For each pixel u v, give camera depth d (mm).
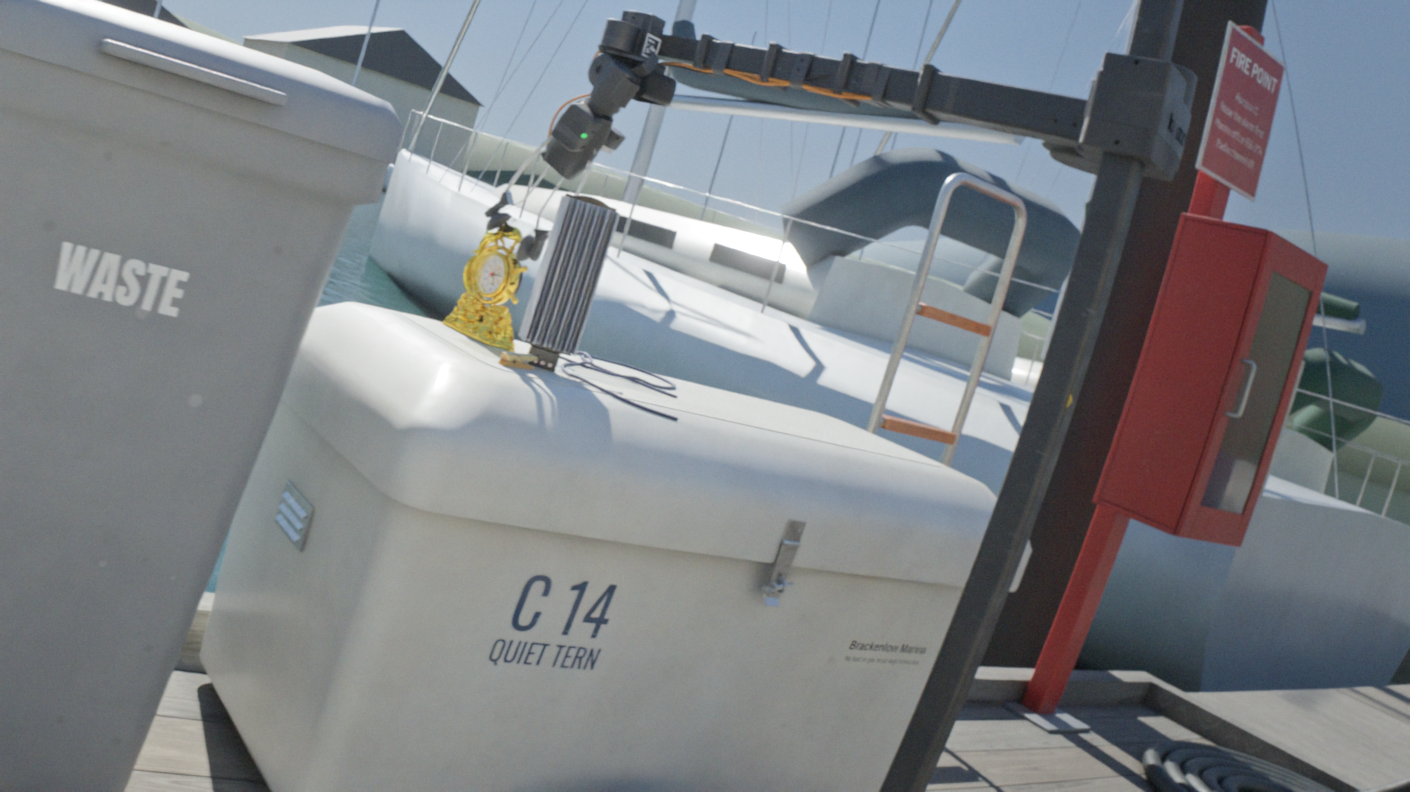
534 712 1418
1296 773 2332
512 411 1357
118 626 1264
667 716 1493
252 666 1574
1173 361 2368
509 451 1320
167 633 1284
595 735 1459
